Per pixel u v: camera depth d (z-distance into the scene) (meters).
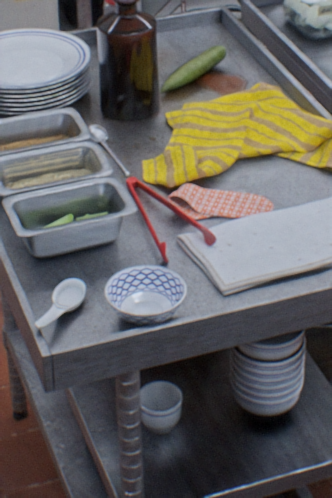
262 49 2.351
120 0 2.105
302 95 2.205
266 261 1.816
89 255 1.847
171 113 2.186
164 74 2.334
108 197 1.902
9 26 3.605
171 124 2.164
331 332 2.703
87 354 1.633
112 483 1.891
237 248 1.844
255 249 1.842
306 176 2.026
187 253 1.845
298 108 2.191
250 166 2.054
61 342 1.678
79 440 2.376
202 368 2.111
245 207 1.944
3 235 1.893
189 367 2.114
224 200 1.958
